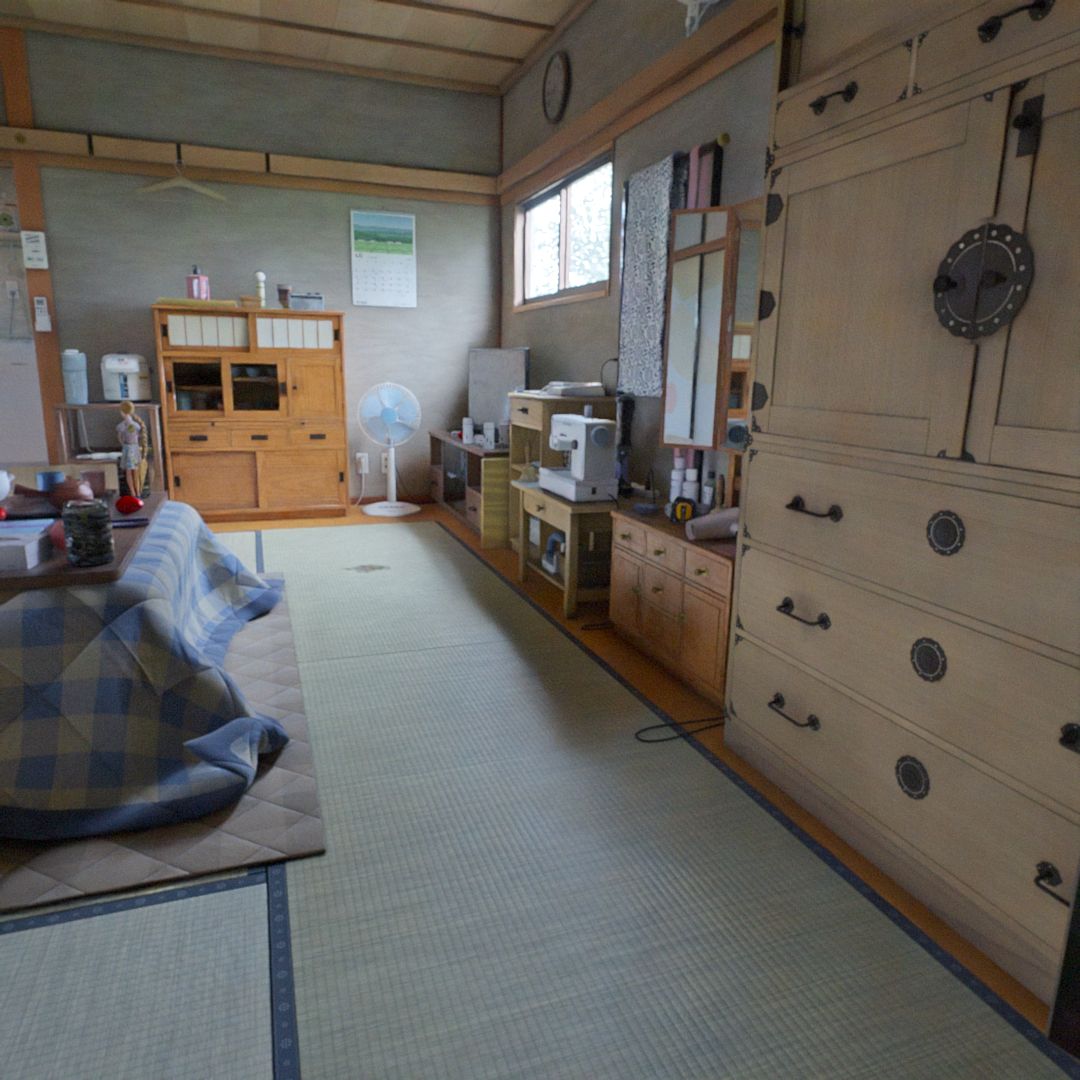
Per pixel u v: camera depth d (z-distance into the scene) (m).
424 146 4.403
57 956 1.119
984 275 1.052
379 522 4.185
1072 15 0.951
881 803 1.327
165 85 3.925
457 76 4.298
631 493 2.663
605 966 1.119
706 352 2.325
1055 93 0.976
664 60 2.704
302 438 4.119
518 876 1.312
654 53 2.852
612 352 3.325
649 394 2.833
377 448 4.670
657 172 2.674
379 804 1.518
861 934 1.192
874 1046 0.994
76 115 3.827
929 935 1.192
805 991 1.080
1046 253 1.003
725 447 2.318
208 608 2.448
